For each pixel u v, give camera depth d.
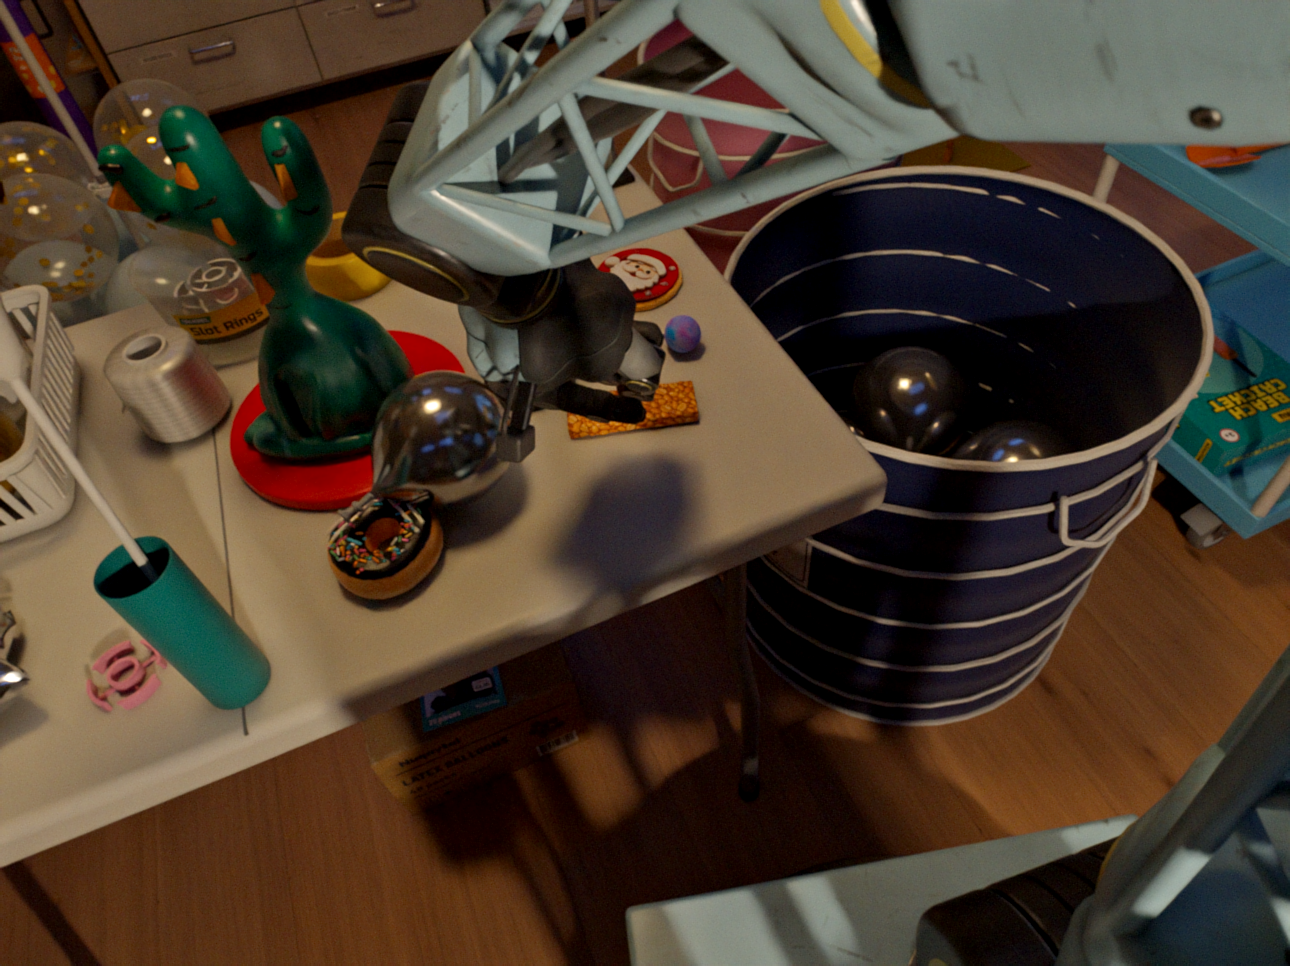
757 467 0.731
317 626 0.663
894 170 1.242
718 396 0.791
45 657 0.665
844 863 0.988
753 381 0.800
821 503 0.704
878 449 0.899
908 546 1.007
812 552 1.109
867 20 0.150
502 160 0.338
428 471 0.654
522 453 0.532
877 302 1.423
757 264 1.220
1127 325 1.178
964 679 1.232
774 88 0.183
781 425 0.760
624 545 0.689
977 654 1.188
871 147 0.192
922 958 0.448
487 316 0.498
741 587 0.917
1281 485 1.255
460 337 0.879
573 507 0.719
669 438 0.762
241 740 0.610
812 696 1.372
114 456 0.807
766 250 1.227
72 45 2.717
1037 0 0.124
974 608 1.088
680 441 0.758
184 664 0.568
